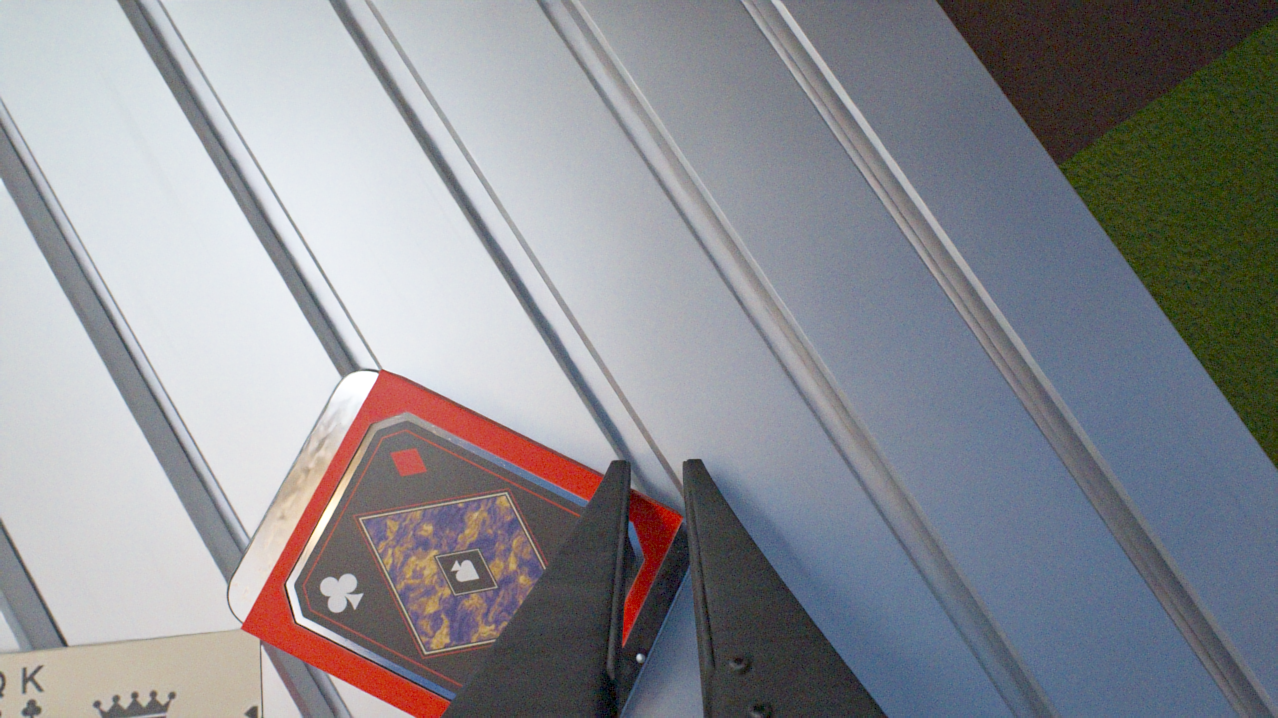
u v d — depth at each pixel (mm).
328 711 186
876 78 207
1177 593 196
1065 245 202
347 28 202
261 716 176
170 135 196
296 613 163
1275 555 193
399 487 168
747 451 191
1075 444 200
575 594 117
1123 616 189
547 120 201
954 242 201
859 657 185
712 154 201
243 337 189
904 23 209
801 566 187
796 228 200
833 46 207
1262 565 192
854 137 212
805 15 208
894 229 201
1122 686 186
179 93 199
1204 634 196
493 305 193
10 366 186
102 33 199
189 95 207
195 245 192
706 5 208
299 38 201
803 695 92
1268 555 193
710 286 196
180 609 179
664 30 206
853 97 206
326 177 196
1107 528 192
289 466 185
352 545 166
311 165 196
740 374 193
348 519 167
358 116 199
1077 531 191
